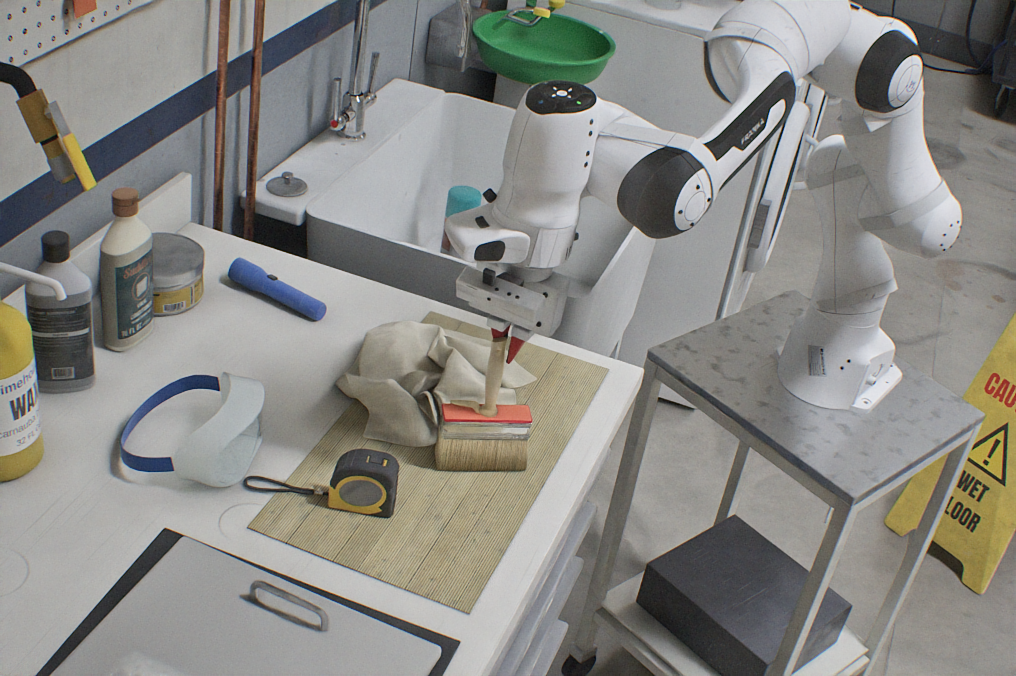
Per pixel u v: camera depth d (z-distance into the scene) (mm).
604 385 1635
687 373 1924
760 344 2023
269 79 1985
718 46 1365
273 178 2051
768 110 1303
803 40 1363
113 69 1559
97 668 1108
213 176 1912
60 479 1338
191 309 1646
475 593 1289
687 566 2222
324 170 2111
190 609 1188
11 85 1369
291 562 1291
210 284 1702
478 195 2350
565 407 1580
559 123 1205
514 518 1394
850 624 2604
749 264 3094
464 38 2056
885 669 2506
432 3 2559
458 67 2600
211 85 1815
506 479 1448
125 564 1250
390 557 1315
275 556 1294
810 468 1774
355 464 1334
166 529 1296
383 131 2269
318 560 1299
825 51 1398
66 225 1570
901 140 1624
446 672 1198
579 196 1276
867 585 2714
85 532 1278
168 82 1698
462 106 2461
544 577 1411
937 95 5448
